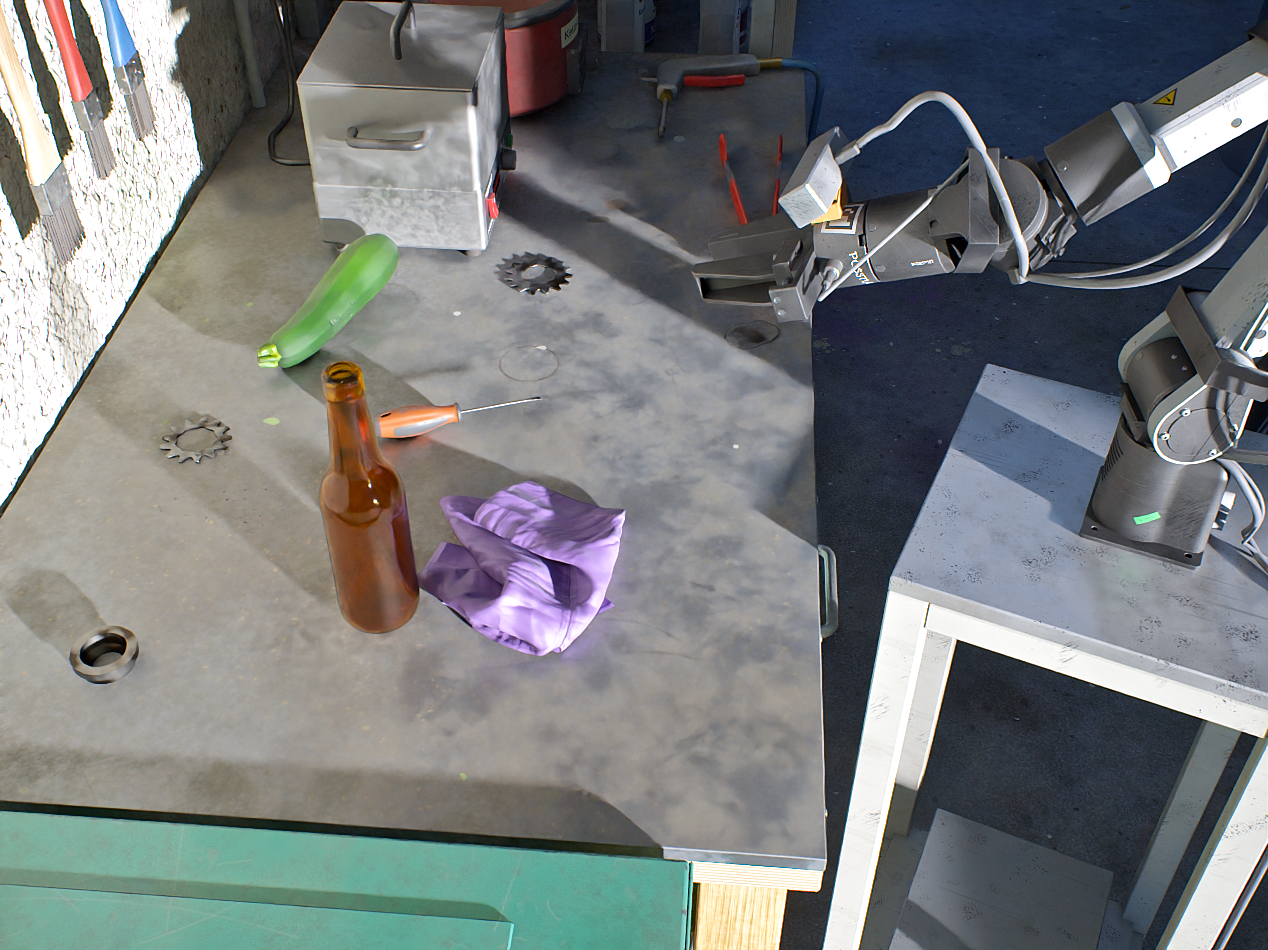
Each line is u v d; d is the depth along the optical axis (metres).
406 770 0.943
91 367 1.292
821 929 1.828
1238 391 0.962
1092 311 2.884
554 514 1.113
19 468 1.168
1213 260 3.028
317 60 1.332
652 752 0.955
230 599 1.061
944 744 2.053
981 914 1.488
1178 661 0.993
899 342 2.801
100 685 0.998
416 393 1.251
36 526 1.121
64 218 1.098
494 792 0.930
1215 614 1.027
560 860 0.875
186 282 1.382
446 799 0.926
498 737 0.964
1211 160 3.355
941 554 1.073
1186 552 1.069
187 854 0.878
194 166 1.514
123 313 1.351
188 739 0.962
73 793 0.929
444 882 0.863
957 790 1.993
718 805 0.923
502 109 1.450
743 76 1.694
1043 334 2.823
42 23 1.170
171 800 0.925
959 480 1.137
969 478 1.139
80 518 1.128
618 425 1.218
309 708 0.983
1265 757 1.006
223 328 1.325
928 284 2.956
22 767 0.945
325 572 1.083
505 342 1.309
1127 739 2.062
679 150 1.586
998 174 0.887
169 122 1.438
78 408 1.233
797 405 1.240
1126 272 2.992
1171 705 1.016
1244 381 0.956
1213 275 2.984
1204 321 0.989
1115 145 0.869
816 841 0.902
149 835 0.888
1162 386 0.999
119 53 1.184
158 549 1.101
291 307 1.351
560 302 1.359
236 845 0.883
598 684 1.000
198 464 1.178
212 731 0.968
